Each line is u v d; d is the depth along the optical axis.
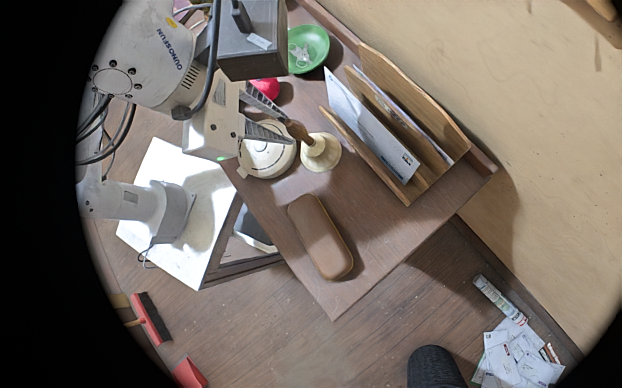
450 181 0.458
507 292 1.079
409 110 0.442
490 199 0.628
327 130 0.508
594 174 0.279
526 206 0.490
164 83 0.174
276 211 0.480
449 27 0.318
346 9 0.520
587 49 0.190
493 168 0.411
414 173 0.394
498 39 0.268
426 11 0.331
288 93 0.537
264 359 1.116
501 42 0.267
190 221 0.595
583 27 0.180
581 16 0.174
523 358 0.984
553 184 0.366
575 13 0.177
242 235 1.119
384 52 0.528
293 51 0.536
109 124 1.563
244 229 1.021
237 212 0.634
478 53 0.310
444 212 0.447
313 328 1.131
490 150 0.459
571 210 0.368
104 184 0.425
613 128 0.217
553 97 0.260
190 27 0.624
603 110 0.215
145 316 1.120
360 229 0.456
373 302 1.133
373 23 0.474
